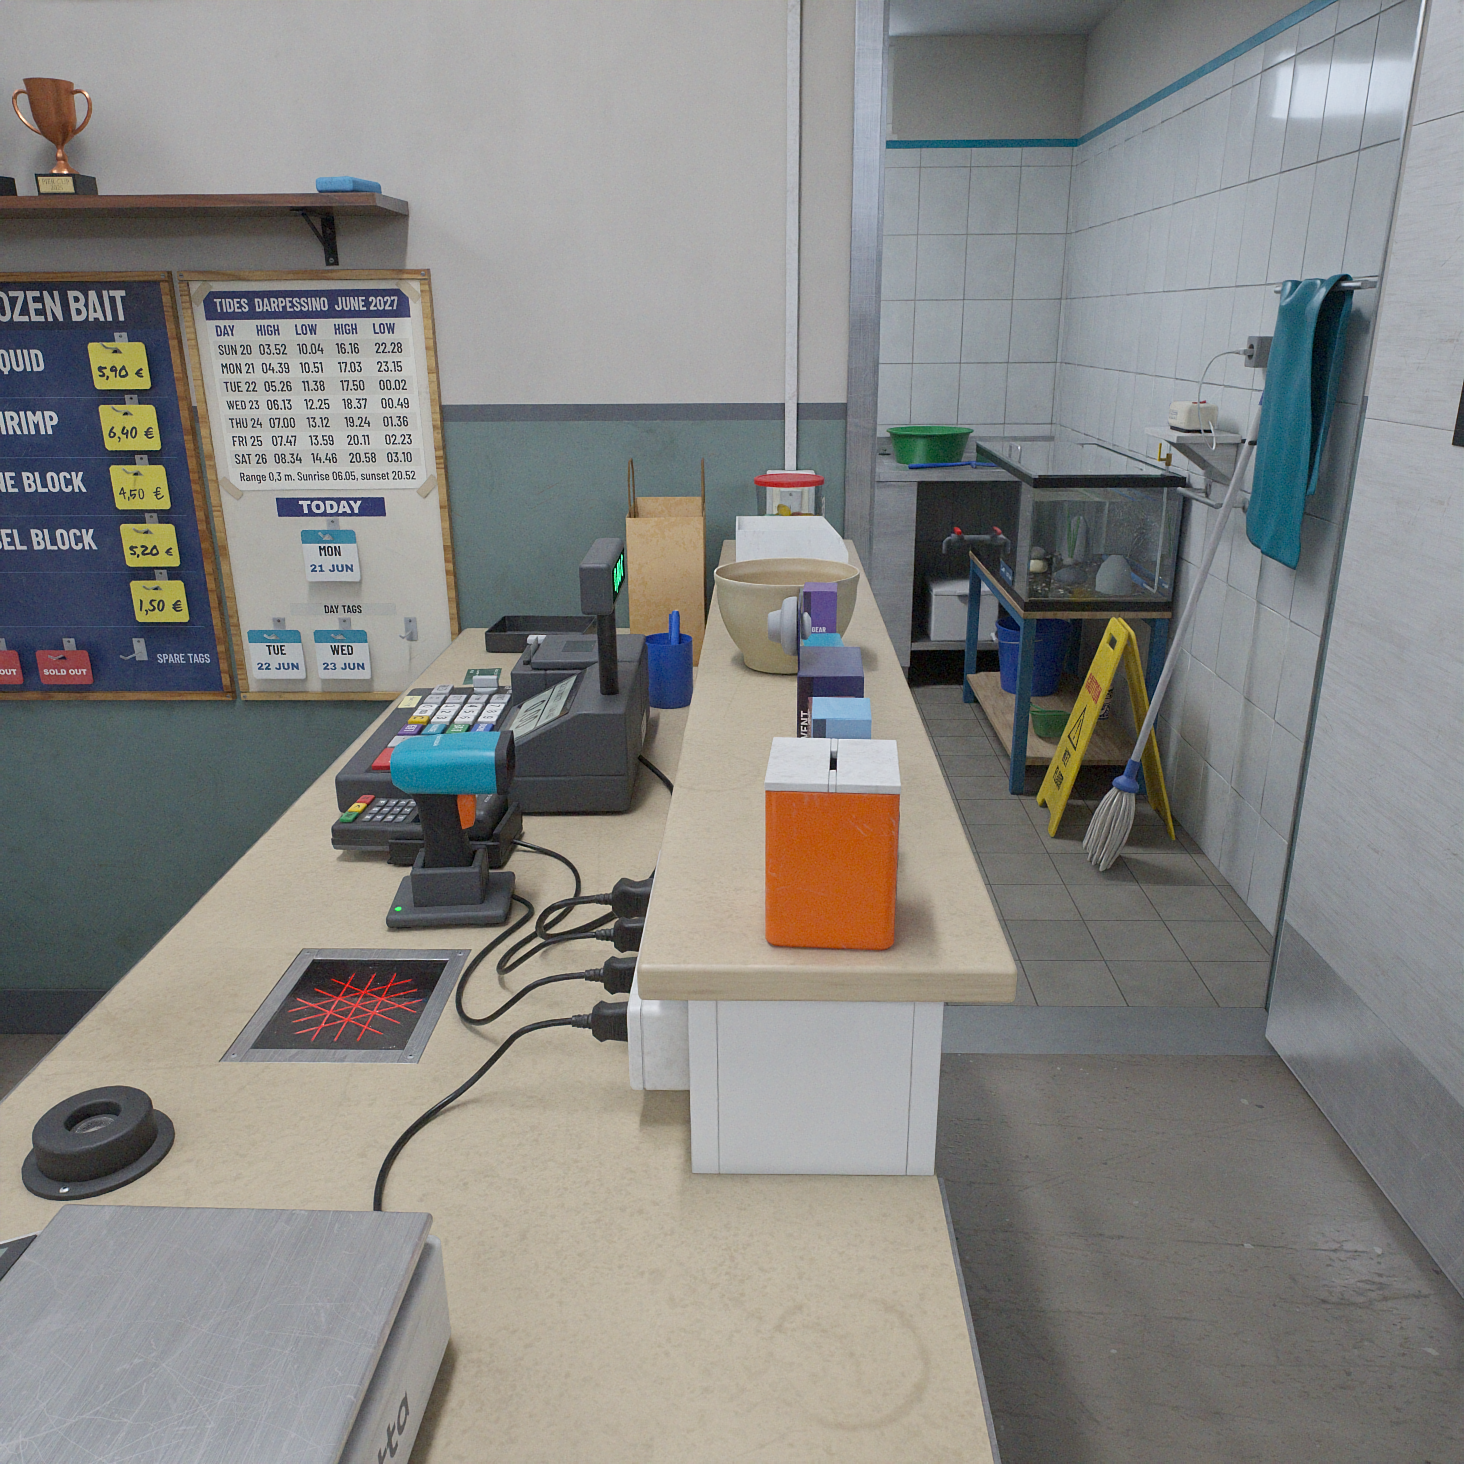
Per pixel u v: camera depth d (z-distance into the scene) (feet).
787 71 6.266
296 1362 1.728
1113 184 13.948
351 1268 1.899
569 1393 2.020
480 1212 2.432
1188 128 11.463
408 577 7.227
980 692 14.523
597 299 6.705
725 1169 2.532
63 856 7.934
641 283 6.672
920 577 17.495
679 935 2.454
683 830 2.961
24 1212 2.440
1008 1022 8.404
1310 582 8.874
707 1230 2.380
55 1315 1.813
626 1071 2.886
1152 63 12.622
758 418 6.901
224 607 7.344
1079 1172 6.956
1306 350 8.112
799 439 6.935
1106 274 14.234
